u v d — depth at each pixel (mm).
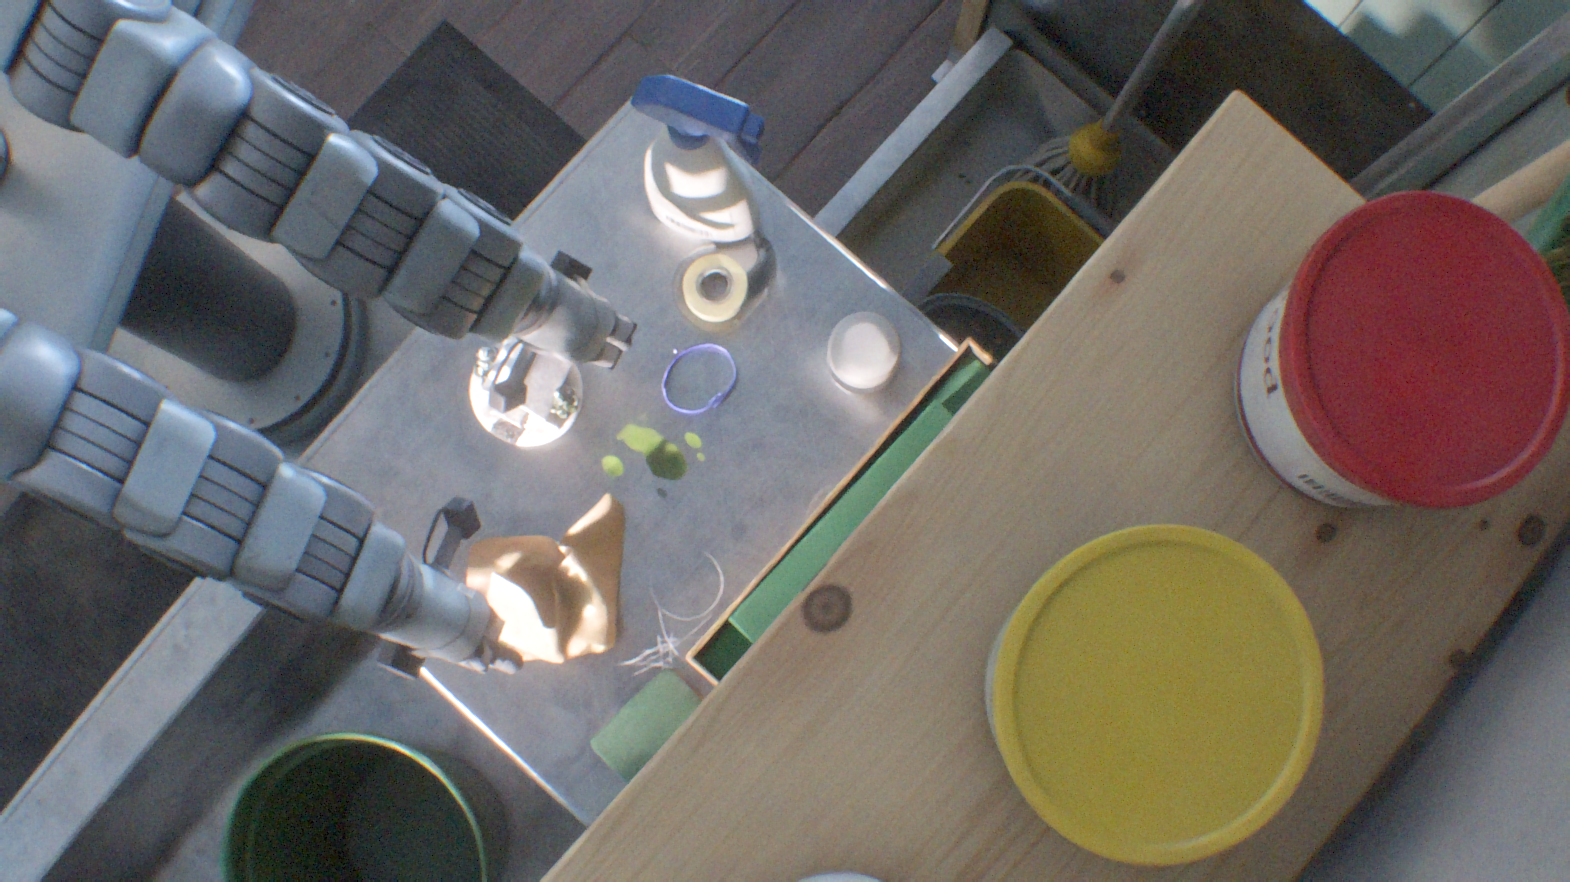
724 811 565
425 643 1027
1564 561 578
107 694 1317
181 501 864
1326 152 1743
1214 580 485
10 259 1411
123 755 1310
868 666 573
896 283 2223
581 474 1348
